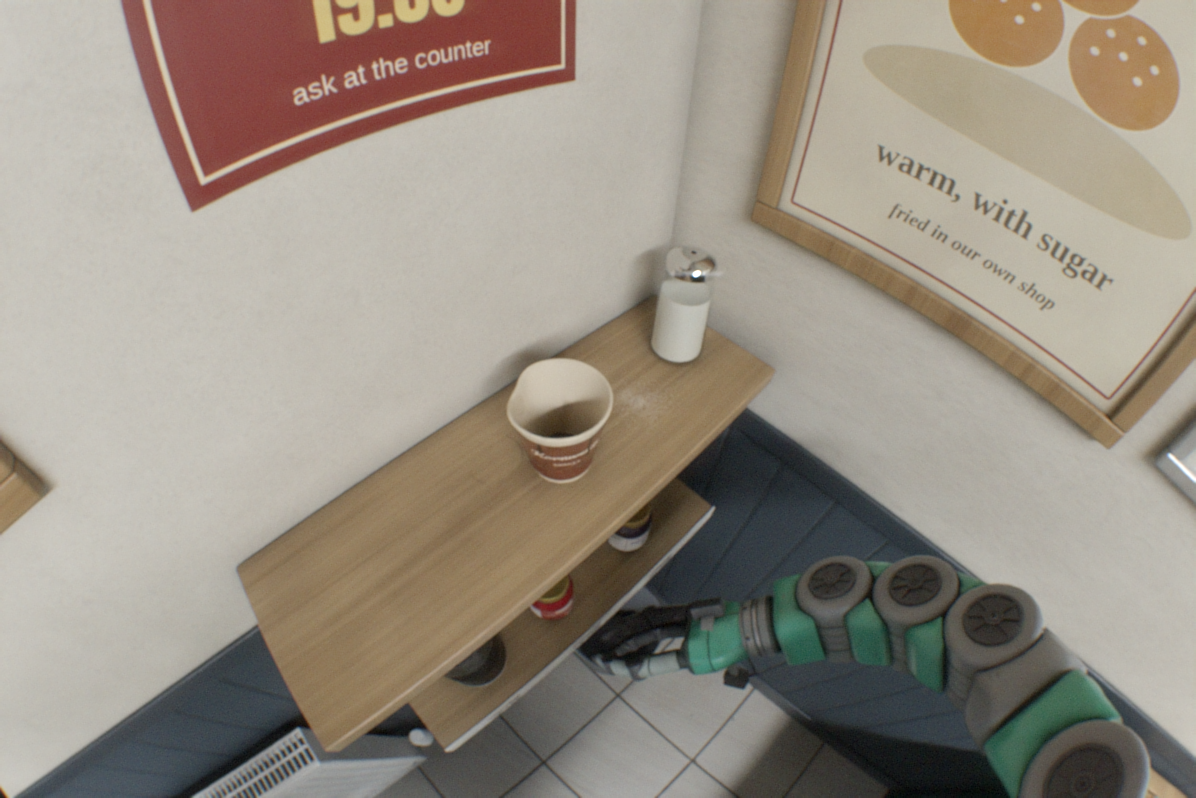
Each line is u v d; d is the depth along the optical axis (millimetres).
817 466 590
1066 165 221
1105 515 299
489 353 461
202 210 195
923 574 306
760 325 555
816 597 352
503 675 595
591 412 425
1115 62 150
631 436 469
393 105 249
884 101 307
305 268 269
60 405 162
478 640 328
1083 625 346
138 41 114
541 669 606
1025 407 342
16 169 92
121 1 94
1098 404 273
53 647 179
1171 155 148
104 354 179
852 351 474
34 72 76
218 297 230
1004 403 359
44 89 86
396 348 369
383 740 766
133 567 243
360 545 368
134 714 270
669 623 471
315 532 371
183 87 148
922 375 421
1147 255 195
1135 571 277
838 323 471
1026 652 194
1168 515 236
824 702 939
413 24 222
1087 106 185
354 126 239
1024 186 256
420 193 305
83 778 207
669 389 515
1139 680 278
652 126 438
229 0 138
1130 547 279
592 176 422
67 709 192
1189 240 161
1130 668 291
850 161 361
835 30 299
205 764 408
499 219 374
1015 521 393
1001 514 406
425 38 234
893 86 294
